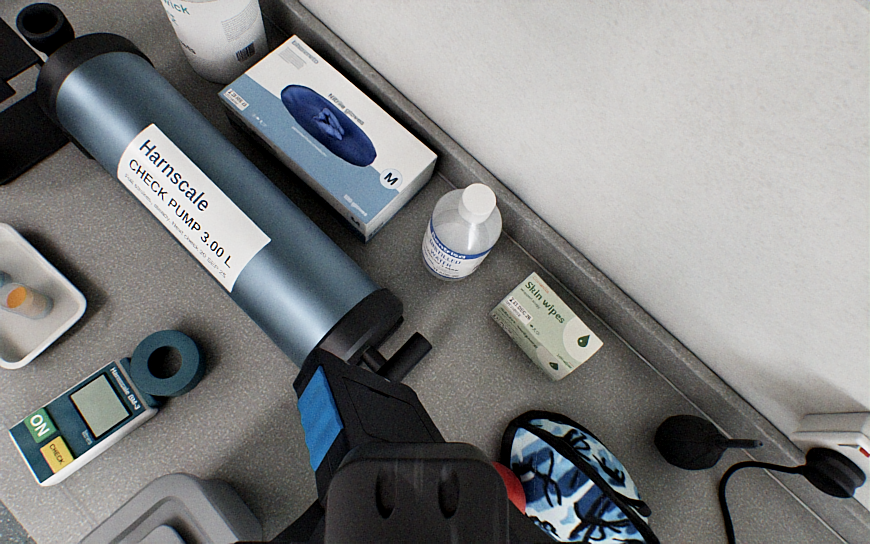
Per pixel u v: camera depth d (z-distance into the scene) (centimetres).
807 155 33.5
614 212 51.1
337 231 63.7
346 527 13.2
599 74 40.8
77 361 55.7
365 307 48.3
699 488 59.4
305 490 54.5
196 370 54.1
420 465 13.5
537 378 61.1
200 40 60.2
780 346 47.6
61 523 51.1
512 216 62.2
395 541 13.2
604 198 50.7
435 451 14.6
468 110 56.7
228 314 59.1
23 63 52.5
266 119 59.9
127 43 56.3
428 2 49.2
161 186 50.5
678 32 33.9
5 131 61.6
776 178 36.2
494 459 57.7
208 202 49.7
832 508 56.7
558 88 44.9
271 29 71.5
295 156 59.0
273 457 55.1
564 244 60.2
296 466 55.1
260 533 51.1
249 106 60.2
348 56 64.5
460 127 60.2
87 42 53.1
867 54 27.4
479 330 62.0
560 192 55.2
